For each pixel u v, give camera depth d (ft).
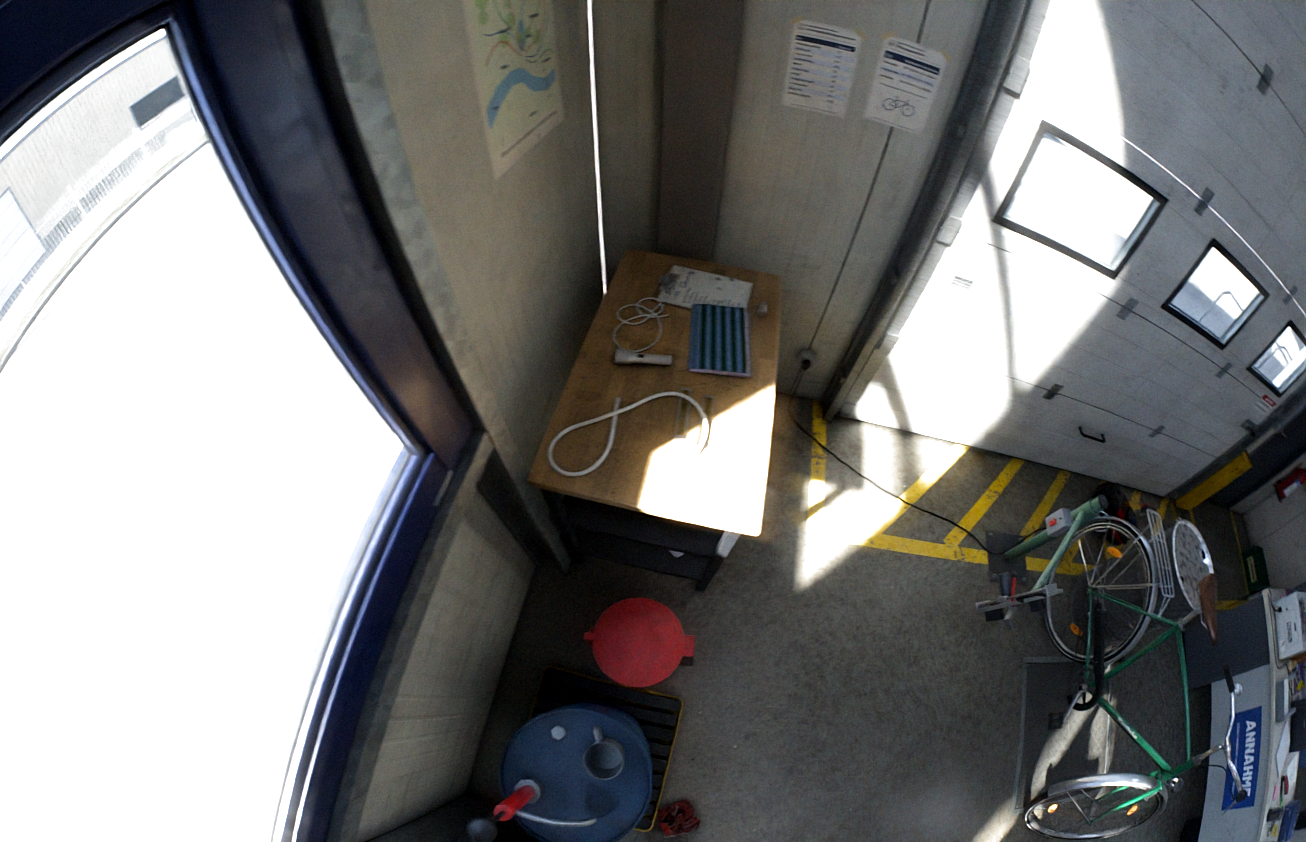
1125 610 4.171
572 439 3.915
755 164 4.557
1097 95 2.217
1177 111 1.726
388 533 2.054
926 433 7.226
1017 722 4.502
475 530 3.958
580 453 3.841
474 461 2.787
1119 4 1.352
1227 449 4.460
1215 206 2.097
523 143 3.150
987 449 7.094
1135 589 4.045
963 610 5.592
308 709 1.477
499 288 3.500
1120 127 2.307
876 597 5.797
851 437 7.286
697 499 3.627
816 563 6.108
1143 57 1.590
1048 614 5.276
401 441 2.133
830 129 3.959
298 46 0.836
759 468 3.787
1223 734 2.318
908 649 5.345
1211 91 1.247
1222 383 3.637
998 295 4.614
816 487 6.775
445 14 1.757
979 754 4.340
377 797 2.446
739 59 3.587
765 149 4.371
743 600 5.834
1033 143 2.977
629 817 2.739
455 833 3.083
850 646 5.430
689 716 4.988
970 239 4.182
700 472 3.758
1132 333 4.055
